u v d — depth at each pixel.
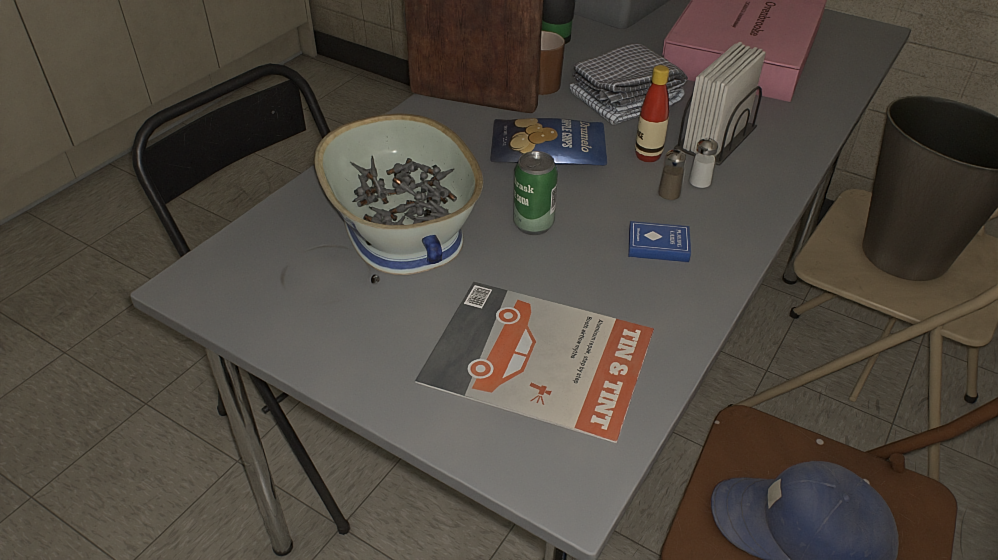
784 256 2.401
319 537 1.725
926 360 2.105
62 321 2.186
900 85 2.145
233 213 2.533
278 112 1.670
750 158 1.463
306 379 1.077
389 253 1.212
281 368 1.091
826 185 2.084
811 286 2.307
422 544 1.714
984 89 2.042
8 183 2.456
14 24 2.234
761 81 1.606
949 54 2.040
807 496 1.156
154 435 1.915
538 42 1.466
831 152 1.478
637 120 1.554
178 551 1.700
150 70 2.652
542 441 1.007
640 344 1.121
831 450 1.346
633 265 1.248
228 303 1.181
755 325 2.192
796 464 1.221
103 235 2.450
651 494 1.807
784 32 1.664
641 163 1.449
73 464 1.855
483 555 1.697
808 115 1.571
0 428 1.928
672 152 1.320
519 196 1.256
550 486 0.960
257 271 1.232
